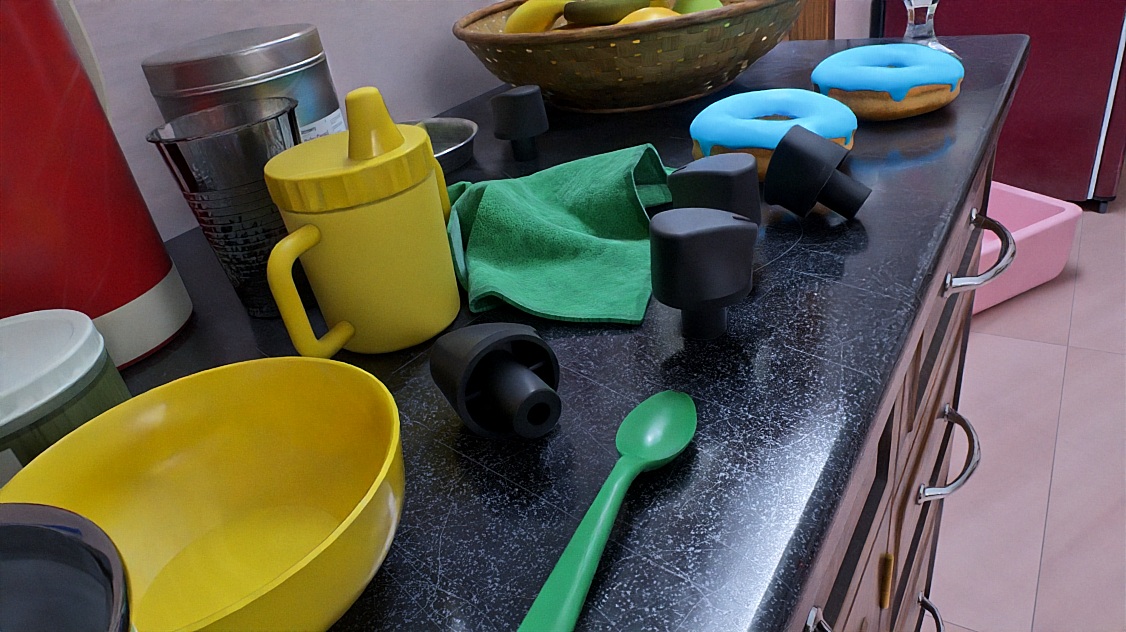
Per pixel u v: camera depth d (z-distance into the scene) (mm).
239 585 222
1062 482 1240
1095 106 1904
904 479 505
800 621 204
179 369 349
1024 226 1805
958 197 389
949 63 493
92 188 330
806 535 212
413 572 220
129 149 500
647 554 213
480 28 704
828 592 332
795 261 351
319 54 432
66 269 327
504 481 249
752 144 423
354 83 647
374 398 230
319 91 430
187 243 500
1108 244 1882
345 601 184
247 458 256
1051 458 1290
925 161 433
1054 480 1247
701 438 253
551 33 532
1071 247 1896
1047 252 1689
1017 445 1329
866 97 491
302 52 416
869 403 258
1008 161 2076
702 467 240
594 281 358
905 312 302
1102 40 1829
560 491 241
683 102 612
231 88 396
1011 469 1282
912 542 676
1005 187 1837
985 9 1927
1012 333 1618
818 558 212
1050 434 1340
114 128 490
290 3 583
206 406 251
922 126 485
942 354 585
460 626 201
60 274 326
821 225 380
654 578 205
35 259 319
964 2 1944
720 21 524
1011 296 1710
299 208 296
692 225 280
